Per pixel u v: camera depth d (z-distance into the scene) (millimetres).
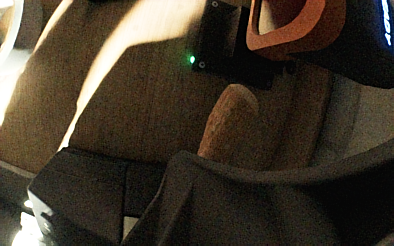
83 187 120
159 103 195
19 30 91
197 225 52
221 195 54
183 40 182
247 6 189
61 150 158
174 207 68
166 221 65
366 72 50
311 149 205
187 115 207
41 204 85
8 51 90
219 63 186
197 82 200
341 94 176
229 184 55
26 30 102
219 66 187
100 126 182
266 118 241
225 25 169
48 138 165
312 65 206
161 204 75
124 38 164
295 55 65
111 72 171
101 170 153
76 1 134
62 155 147
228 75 193
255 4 69
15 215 143
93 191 121
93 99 172
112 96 178
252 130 239
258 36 63
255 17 70
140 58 175
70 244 91
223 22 174
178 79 193
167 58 183
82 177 133
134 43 169
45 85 149
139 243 55
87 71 162
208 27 172
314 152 211
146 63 179
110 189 132
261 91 227
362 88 144
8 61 98
